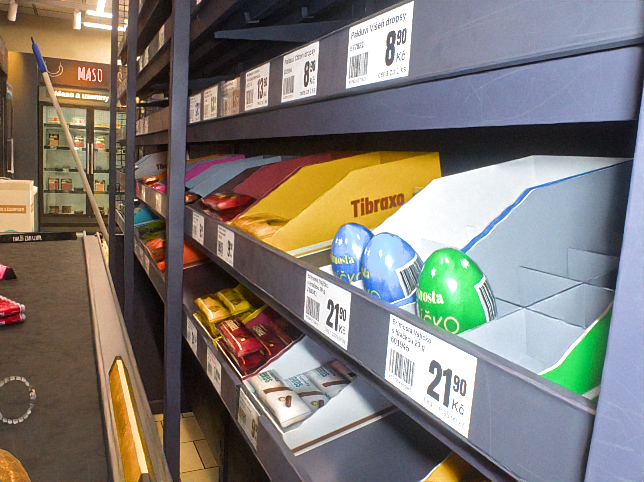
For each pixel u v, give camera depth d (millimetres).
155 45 1119
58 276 1599
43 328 1129
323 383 577
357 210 590
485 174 473
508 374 211
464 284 274
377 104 328
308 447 498
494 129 634
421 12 262
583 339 228
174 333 846
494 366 217
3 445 672
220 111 620
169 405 861
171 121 793
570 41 183
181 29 777
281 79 438
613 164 390
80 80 6789
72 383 872
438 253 284
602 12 171
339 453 487
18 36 7013
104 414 740
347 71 333
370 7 885
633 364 137
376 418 529
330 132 397
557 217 361
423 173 620
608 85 186
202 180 1159
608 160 422
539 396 196
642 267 135
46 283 1507
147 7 1347
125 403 752
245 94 529
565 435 185
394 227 440
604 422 145
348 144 940
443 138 722
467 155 678
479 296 275
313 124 420
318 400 542
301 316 403
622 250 141
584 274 361
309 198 711
